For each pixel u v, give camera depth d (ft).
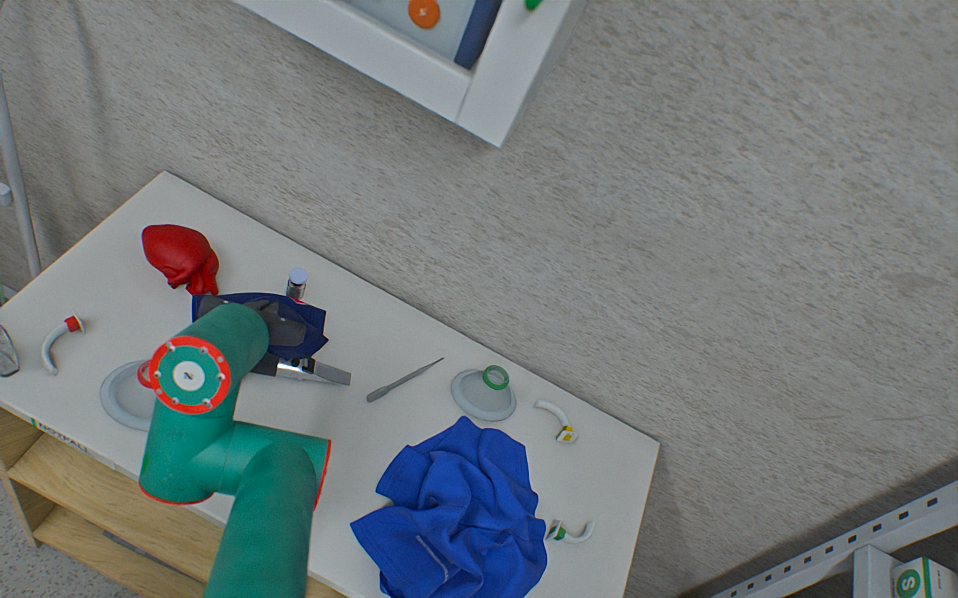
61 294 3.350
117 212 3.708
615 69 2.666
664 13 2.469
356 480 3.296
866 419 3.364
